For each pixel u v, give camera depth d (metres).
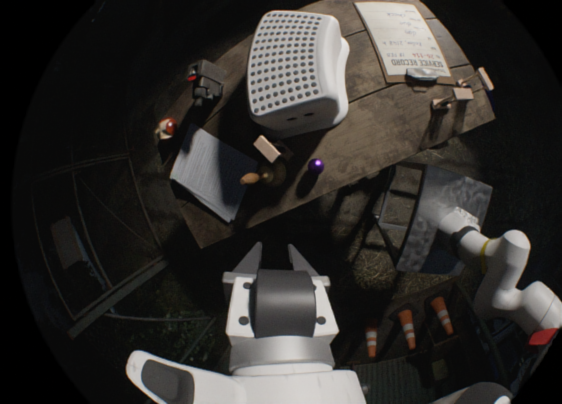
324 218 1.347
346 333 1.661
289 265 0.173
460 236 0.400
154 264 1.733
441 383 0.798
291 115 0.330
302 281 0.095
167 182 1.670
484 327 0.560
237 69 0.420
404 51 0.296
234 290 0.103
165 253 1.951
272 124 0.364
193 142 0.507
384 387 1.278
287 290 0.088
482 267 0.269
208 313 2.237
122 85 1.424
